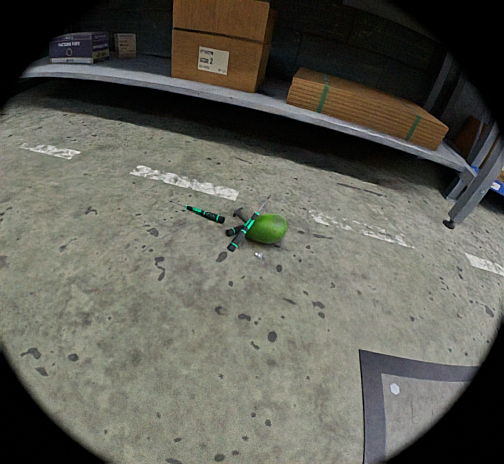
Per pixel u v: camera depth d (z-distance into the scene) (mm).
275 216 477
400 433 280
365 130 692
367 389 327
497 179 801
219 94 697
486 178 579
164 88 710
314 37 958
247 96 731
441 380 344
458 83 881
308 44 982
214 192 629
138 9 983
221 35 839
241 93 748
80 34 758
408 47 888
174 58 740
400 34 862
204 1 610
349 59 985
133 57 1005
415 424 289
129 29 1053
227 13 626
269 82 977
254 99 717
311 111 731
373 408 307
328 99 704
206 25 659
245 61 711
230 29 657
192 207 552
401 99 870
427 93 954
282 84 995
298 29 950
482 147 721
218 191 635
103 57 883
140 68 841
